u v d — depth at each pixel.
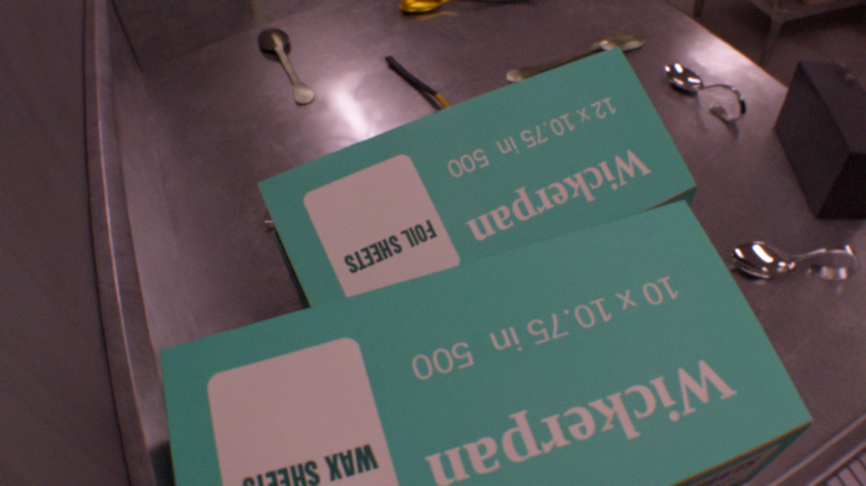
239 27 0.858
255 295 0.558
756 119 0.667
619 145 0.469
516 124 0.458
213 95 0.768
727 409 0.258
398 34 0.822
